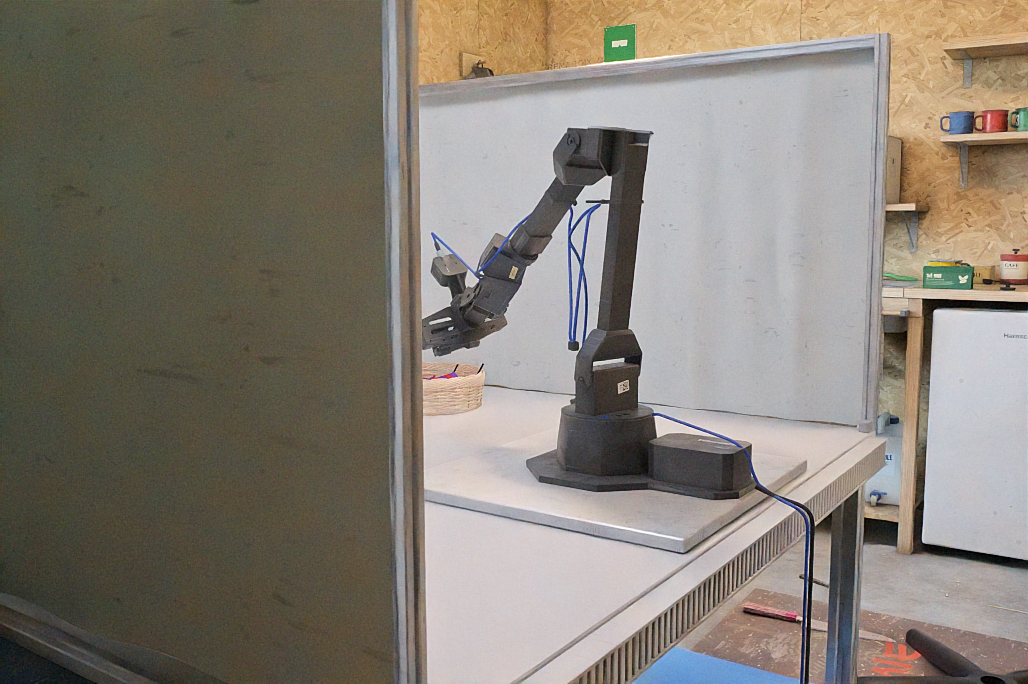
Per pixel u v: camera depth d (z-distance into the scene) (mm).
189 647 724
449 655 744
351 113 559
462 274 1478
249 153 620
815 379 1647
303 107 585
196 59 649
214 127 644
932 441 2946
